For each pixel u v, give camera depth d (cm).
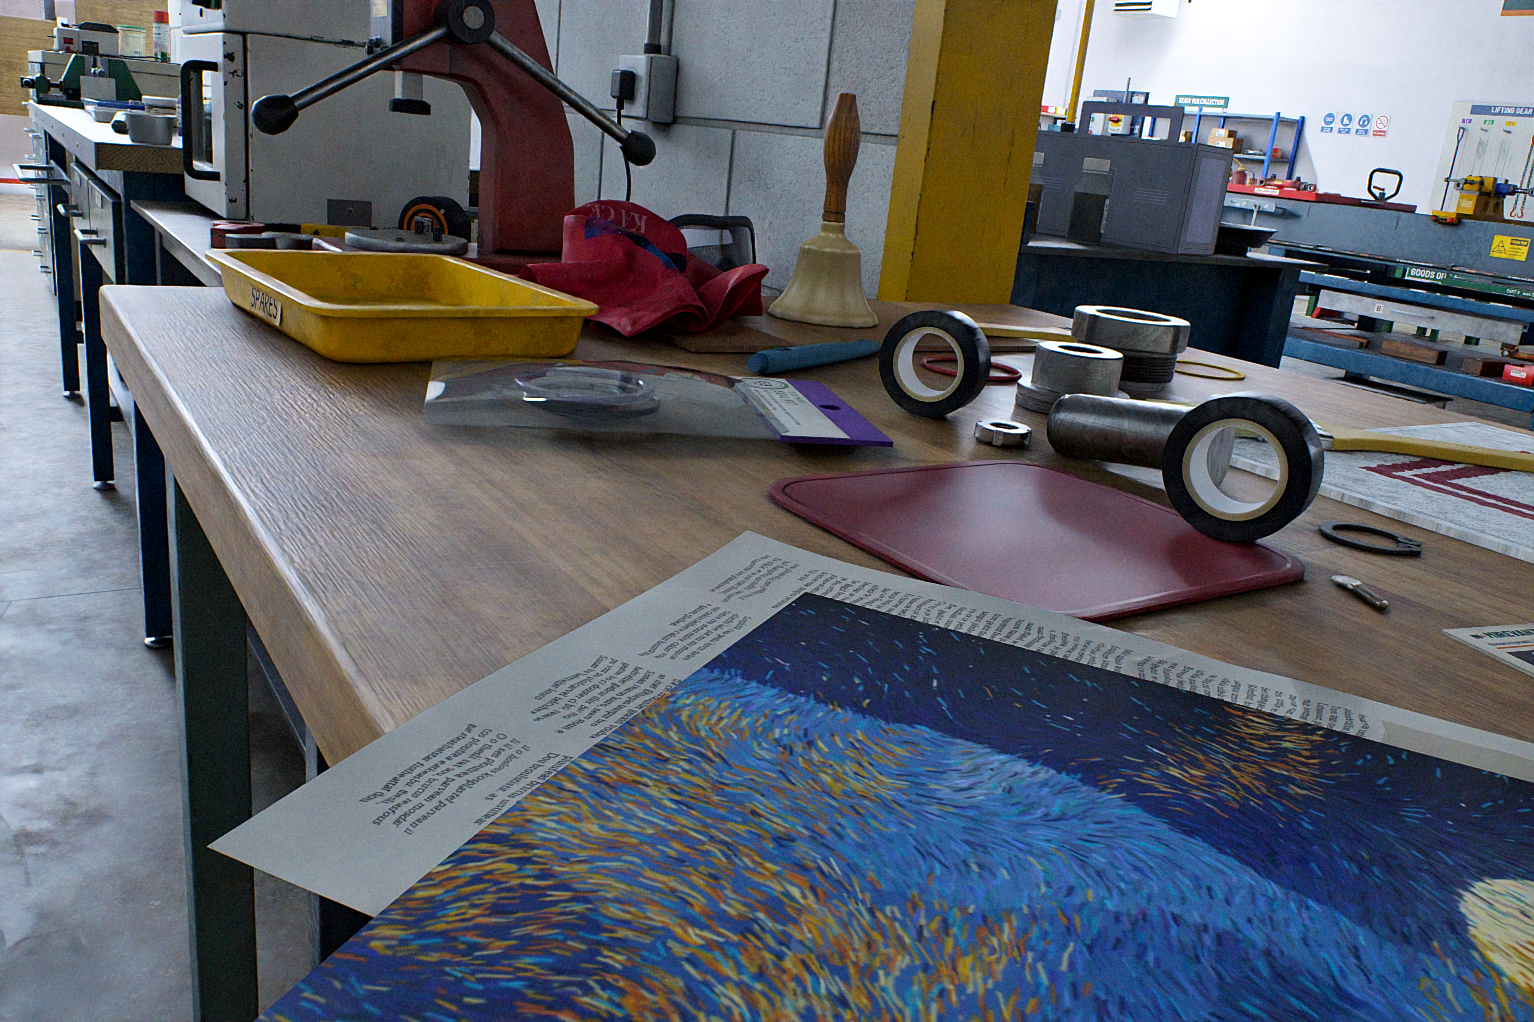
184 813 82.8
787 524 42.0
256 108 106.5
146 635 214.6
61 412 356.5
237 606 77.9
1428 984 20.4
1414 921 22.1
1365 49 1160.7
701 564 36.5
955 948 20.0
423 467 43.9
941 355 81.4
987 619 34.6
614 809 23.0
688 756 25.3
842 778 25.1
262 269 73.9
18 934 141.5
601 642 30.5
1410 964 20.9
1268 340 177.7
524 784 23.7
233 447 43.8
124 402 288.1
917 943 20.0
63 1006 131.4
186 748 79.1
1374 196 810.9
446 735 25.3
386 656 28.8
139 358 57.8
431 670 28.3
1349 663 34.9
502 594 33.2
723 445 51.7
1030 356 85.2
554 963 18.8
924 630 33.4
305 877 20.6
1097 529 44.4
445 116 167.7
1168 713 29.8
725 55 159.6
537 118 128.6
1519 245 504.1
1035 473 51.6
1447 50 1096.2
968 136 129.6
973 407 65.4
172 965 139.5
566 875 20.9
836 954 19.6
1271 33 1242.7
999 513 45.1
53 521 270.9
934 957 19.7
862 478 47.8
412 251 122.4
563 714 26.6
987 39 127.1
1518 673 35.5
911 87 128.5
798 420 53.4
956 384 60.3
